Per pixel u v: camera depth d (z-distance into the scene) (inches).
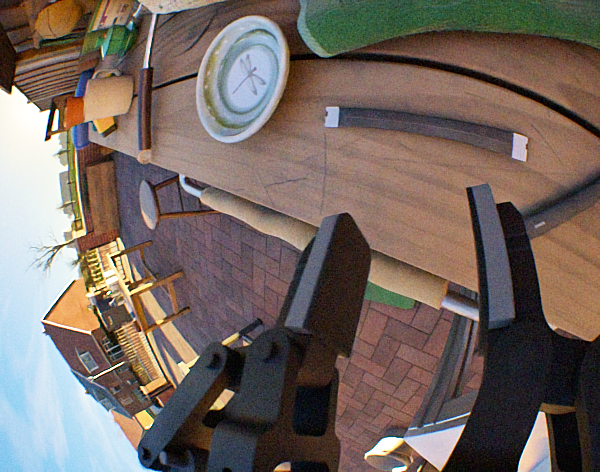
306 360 2.14
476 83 3.44
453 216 4.61
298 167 6.50
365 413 54.72
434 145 4.43
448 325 36.56
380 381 48.51
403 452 40.67
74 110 23.37
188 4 4.31
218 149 8.20
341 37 3.91
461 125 3.78
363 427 57.19
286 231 10.08
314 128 5.89
